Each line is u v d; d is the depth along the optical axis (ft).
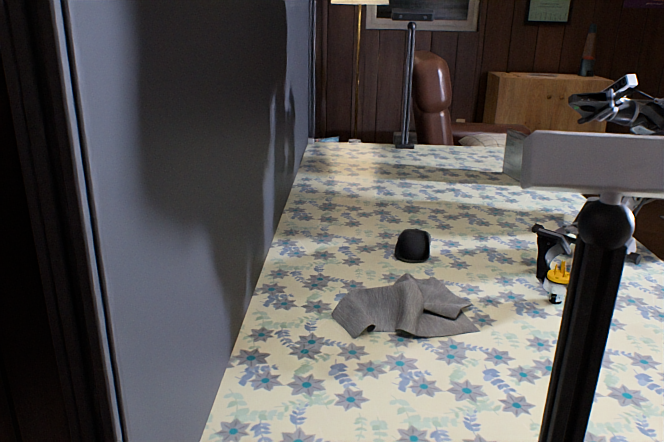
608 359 2.344
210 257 1.922
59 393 2.011
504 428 1.940
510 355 2.360
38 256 0.876
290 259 3.225
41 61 0.784
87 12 0.978
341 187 4.565
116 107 1.114
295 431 1.906
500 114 13.848
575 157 0.896
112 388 0.978
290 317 2.616
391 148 5.913
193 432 1.767
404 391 2.121
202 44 1.731
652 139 0.882
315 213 3.966
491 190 4.578
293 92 4.425
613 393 2.131
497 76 13.790
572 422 1.093
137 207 1.244
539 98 13.670
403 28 14.891
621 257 0.951
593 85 13.505
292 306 2.714
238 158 2.347
